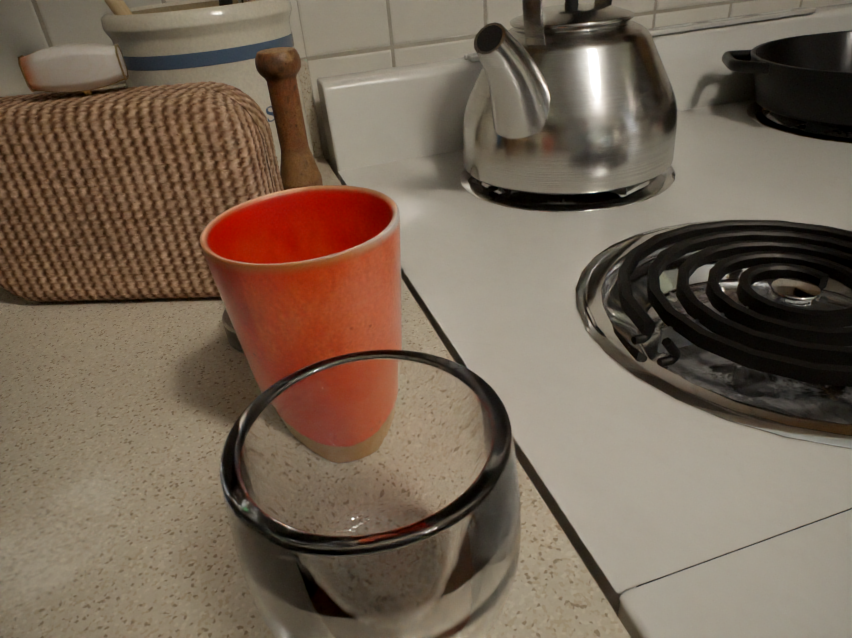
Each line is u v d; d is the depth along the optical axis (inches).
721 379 13.64
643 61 18.49
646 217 18.56
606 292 15.73
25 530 10.02
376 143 24.97
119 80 14.57
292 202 10.79
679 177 21.18
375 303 9.22
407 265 17.12
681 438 10.56
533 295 15.14
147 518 10.02
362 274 8.75
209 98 13.65
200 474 10.79
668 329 13.03
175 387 13.08
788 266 14.25
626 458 10.28
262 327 8.98
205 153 13.81
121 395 12.99
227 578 8.92
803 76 22.82
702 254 15.11
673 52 27.26
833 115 22.76
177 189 14.36
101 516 10.14
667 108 19.11
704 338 12.24
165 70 18.06
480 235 18.44
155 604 8.65
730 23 27.51
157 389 13.07
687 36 27.20
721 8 29.88
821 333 11.99
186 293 16.06
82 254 15.61
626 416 11.15
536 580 8.48
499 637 7.84
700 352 14.58
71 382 13.56
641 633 7.83
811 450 10.09
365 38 25.68
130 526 9.91
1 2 21.50
